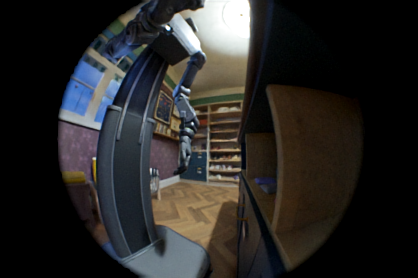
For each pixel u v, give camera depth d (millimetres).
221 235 529
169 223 631
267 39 58
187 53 348
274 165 430
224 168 2017
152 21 73
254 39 69
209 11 602
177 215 789
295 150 105
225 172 2265
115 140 210
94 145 547
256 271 52
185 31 277
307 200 82
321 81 82
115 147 209
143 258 132
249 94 188
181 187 1754
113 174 190
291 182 98
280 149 117
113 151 201
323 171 82
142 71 279
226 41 1152
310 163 93
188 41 311
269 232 96
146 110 322
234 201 1173
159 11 56
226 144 2396
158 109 1629
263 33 57
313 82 93
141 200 259
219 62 1675
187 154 280
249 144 488
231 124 2461
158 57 347
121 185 206
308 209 77
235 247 387
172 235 318
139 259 120
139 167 284
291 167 103
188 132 321
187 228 602
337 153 76
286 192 97
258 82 134
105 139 179
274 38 54
